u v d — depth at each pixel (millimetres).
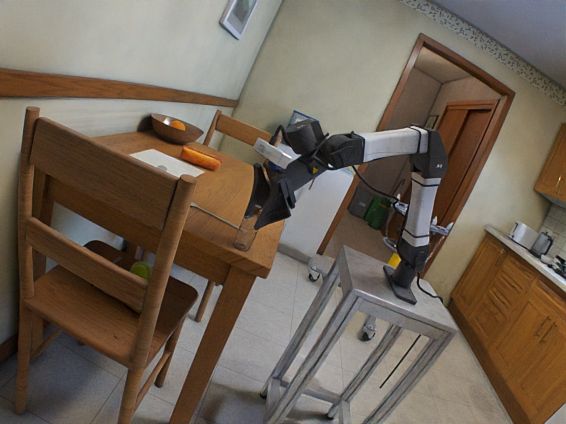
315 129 706
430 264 3017
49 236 580
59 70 709
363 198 5079
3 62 534
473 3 2047
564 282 1756
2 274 779
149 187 514
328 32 2559
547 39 1921
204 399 1181
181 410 906
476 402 1791
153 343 754
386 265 1082
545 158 2638
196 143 1545
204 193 975
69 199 767
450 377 1982
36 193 751
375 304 851
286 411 981
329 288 1140
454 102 3990
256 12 2051
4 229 736
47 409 824
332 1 2477
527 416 1602
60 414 833
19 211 563
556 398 1439
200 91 1832
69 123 858
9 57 542
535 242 2516
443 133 4103
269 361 1542
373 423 977
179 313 899
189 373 856
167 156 1159
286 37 2601
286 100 2750
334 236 3780
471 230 2906
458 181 3332
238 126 1699
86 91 846
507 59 2438
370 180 5270
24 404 767
